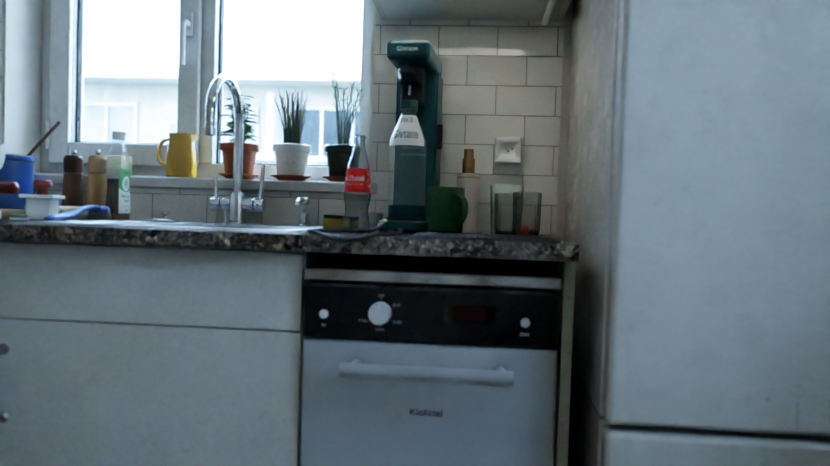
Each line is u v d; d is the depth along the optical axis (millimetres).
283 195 1824
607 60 1210
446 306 1203
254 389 1253
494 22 1765
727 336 1084
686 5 1076
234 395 1257
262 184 1758
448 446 1213
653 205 1089
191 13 1962
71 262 1277
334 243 1193
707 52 1075
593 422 1224
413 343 1218
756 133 1072
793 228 1071
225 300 1253
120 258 1268
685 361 1091
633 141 1089
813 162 1066
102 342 1276
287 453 1251
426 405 1215
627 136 1089
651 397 1097
